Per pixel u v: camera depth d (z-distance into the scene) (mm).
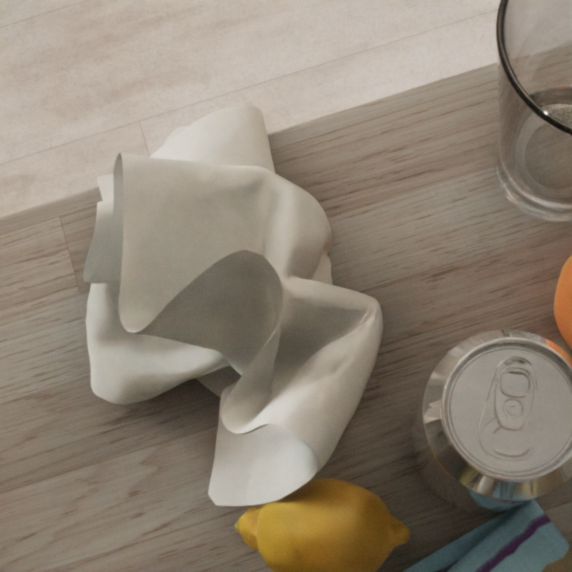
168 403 579
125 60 1604
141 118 1583
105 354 561
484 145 599
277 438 546
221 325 534
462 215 592
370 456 567
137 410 579
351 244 592
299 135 607
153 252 520
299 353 544
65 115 1591
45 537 568
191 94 1586
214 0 1616
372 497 528
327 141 605
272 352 517
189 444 574
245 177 539
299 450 535
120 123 1583
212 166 537
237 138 580
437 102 606
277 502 526
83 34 1617
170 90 1589
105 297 567
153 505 568
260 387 530
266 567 558
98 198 606
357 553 513
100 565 563
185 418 577
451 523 557
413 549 556
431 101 607
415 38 1584
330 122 608
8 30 1626
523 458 441
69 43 1615
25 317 594
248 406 524
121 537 566
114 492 571
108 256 530
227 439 554
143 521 567
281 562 519
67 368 587
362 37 1589
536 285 581
